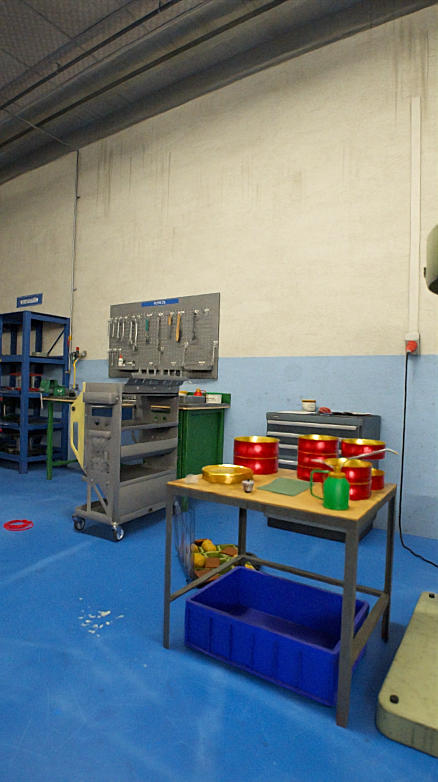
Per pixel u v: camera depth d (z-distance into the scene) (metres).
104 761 1.113
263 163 3.759
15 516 3.210
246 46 3.810
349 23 3.331
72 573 2.278
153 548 2.685
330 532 2.932
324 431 2.912
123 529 2.812
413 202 3.056
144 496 2.990
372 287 3.238
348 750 1.172
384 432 3.182
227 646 1.565
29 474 4.706
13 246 5.912
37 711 1.282
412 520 3.066
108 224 4.846
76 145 5.188
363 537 2.983
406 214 3.103
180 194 4.273
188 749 1.166
